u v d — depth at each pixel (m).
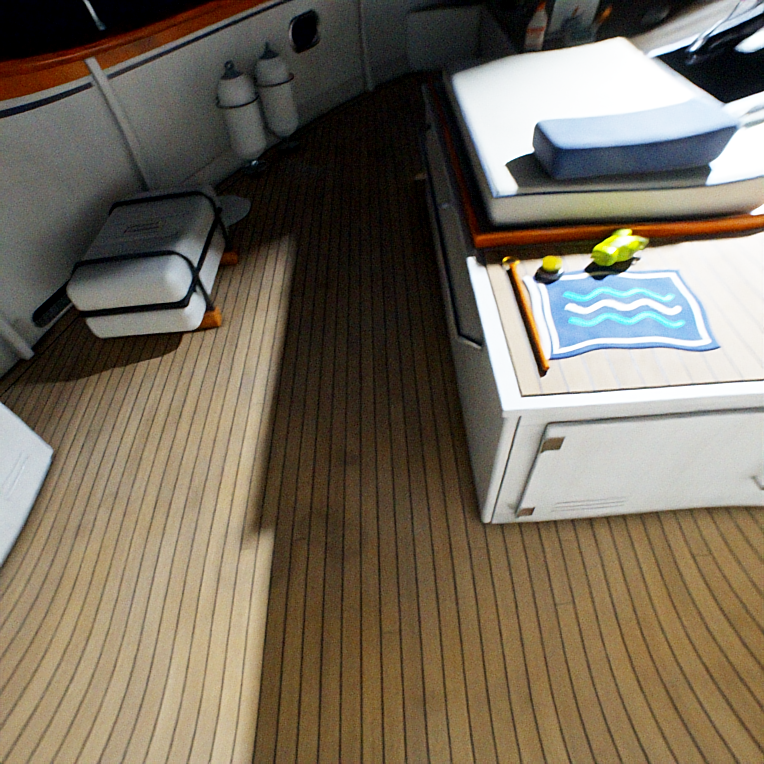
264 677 1.185
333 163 2.915
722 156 1.229
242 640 1.249
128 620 1.302
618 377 0.948
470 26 3.615
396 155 2.905
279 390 1.793
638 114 1.225
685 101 1.234
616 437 1.001
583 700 1.088
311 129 3.285
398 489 1.489
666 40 2.672
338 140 3.122
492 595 1.265
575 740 1.048
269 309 2.097
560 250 1.222
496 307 1.116
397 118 3.270
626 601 1.213
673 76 1.735
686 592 1.212
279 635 1.250
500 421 1.026
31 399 1.892
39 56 1.872
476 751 1.047
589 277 1.144
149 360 1.964
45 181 1.974
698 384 0.923
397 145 2.993
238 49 2.635
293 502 1.495
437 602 1.268
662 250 1.190
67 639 1.285
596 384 0.943
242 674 1.193
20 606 1.358
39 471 1.592
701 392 0.910
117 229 1.964
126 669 1.221
